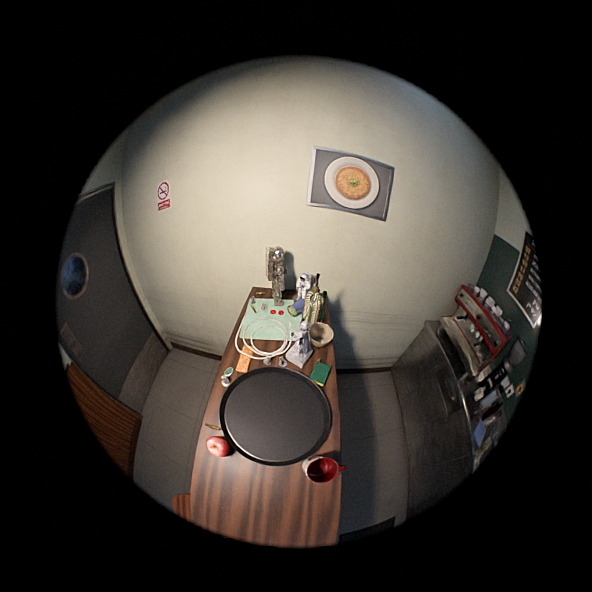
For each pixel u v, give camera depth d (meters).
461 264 0.733
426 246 0.722
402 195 0.571
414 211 0.610
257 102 0.274
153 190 0.513
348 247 0.799
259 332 0.680
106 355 0.495
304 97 0.262
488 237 0.494
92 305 0.380
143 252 0.792
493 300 0.520
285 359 0.590
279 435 0.352
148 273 0.919
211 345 1.442
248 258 0.864
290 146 0.480
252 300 0.811
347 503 0.420
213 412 0.375
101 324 0.485
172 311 1.180
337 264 0.866
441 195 0.490
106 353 0.500
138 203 0.532
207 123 0.315
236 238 0.788
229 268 0.905
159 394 1.035
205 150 0.440
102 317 0.503
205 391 1.267
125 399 0.578
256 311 0.784
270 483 0.214
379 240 0.753
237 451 0.275
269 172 0.570
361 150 0.459
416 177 0.478
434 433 0.556
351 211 0.667
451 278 0.825
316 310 0.618
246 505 0.126
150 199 0.547
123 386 0.616
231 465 0.242
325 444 0.336
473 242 0.590
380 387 1.471
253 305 0.818
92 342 0.344
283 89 0.215
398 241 0.739
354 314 1.088
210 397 0.416
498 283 0.485
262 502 0.149
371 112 0.277
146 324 1.135
